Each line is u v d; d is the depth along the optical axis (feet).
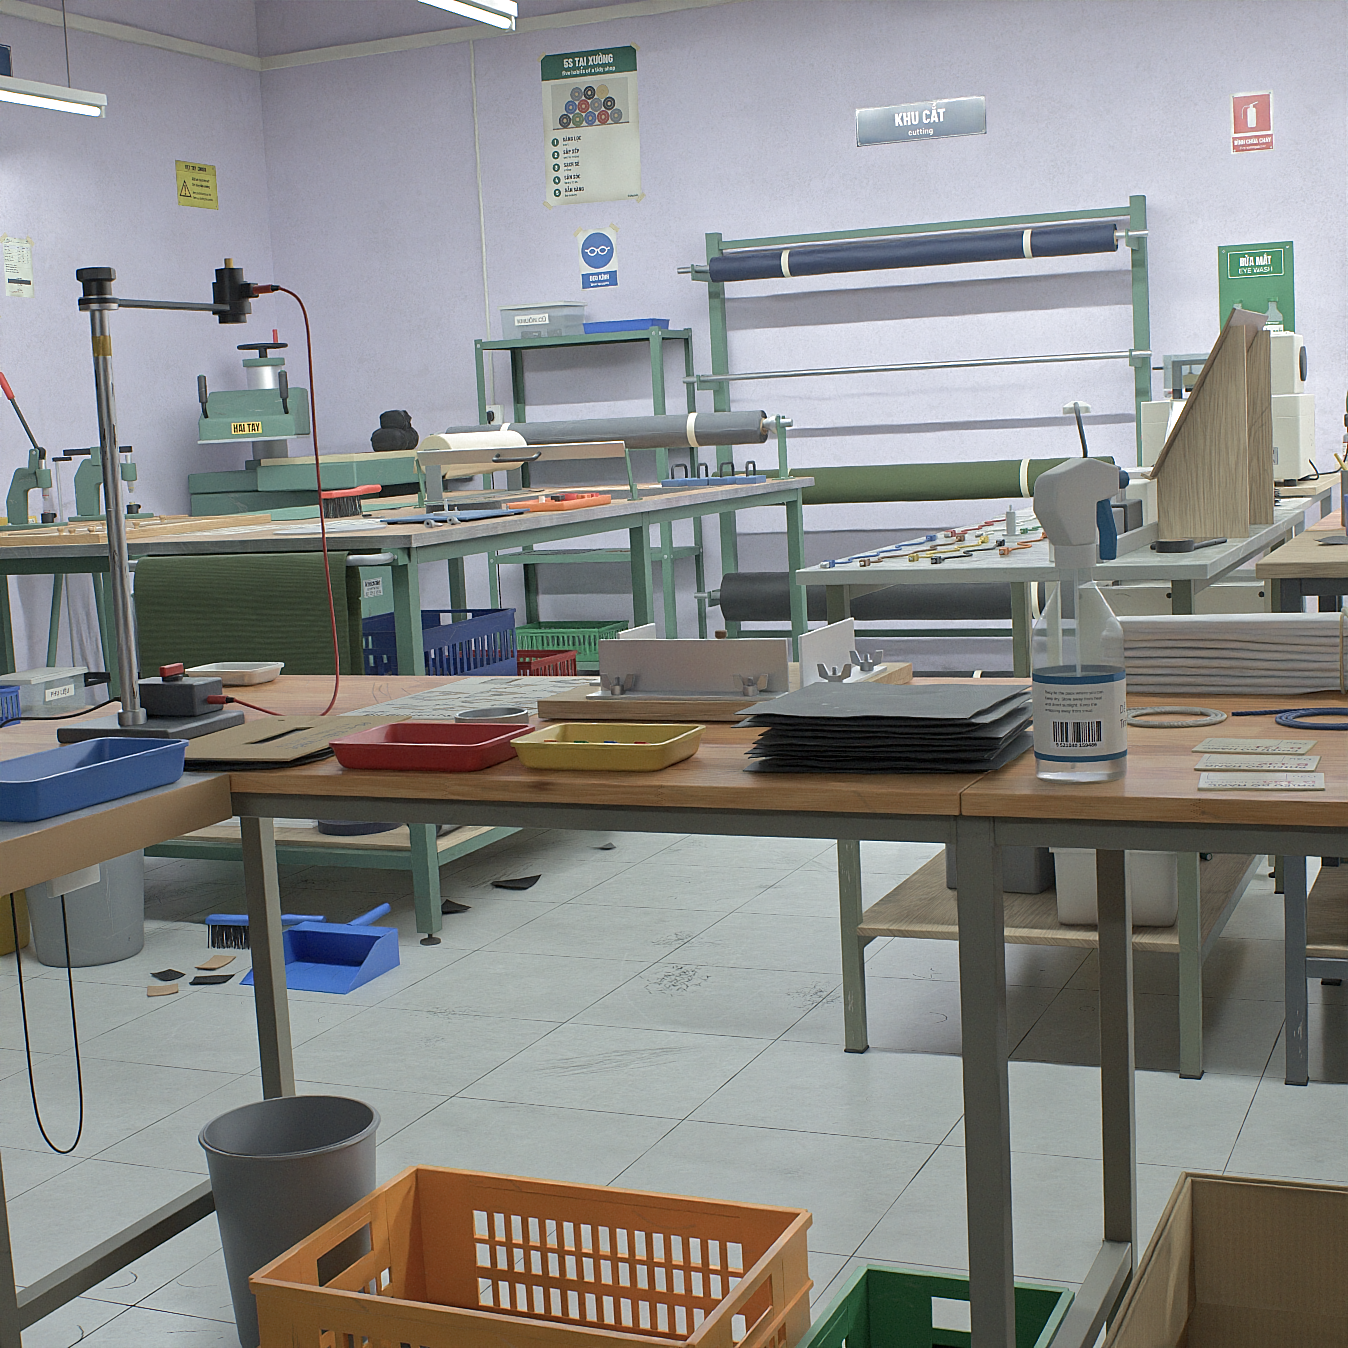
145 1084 10.841
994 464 23.299
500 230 26.642
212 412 24.683
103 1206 9.105
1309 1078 9.963
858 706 5.382
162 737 6.366
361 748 5.682
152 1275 8.314
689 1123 9.827
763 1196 8.852
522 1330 6.242
